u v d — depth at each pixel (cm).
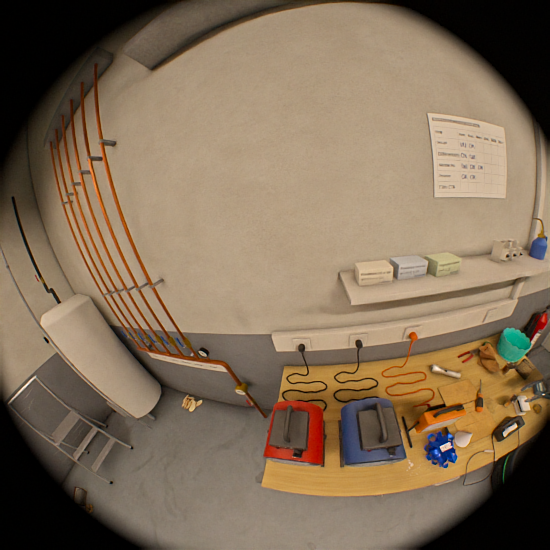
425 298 57.8
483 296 50.3
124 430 113.3
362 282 46.4
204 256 66.9
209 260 67.4
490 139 22.7
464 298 53.4
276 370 97.9
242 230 58.7
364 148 38.8
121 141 45.0
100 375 90.2
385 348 74.5
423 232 46.5
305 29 20.3
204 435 118.7
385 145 36.8
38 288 82.2
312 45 23.7
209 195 54.0
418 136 32.5
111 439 86.4
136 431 115.1
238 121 40.3
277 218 54.6
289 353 87.0
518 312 47.0
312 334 72.5
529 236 30.4
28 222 66.4
